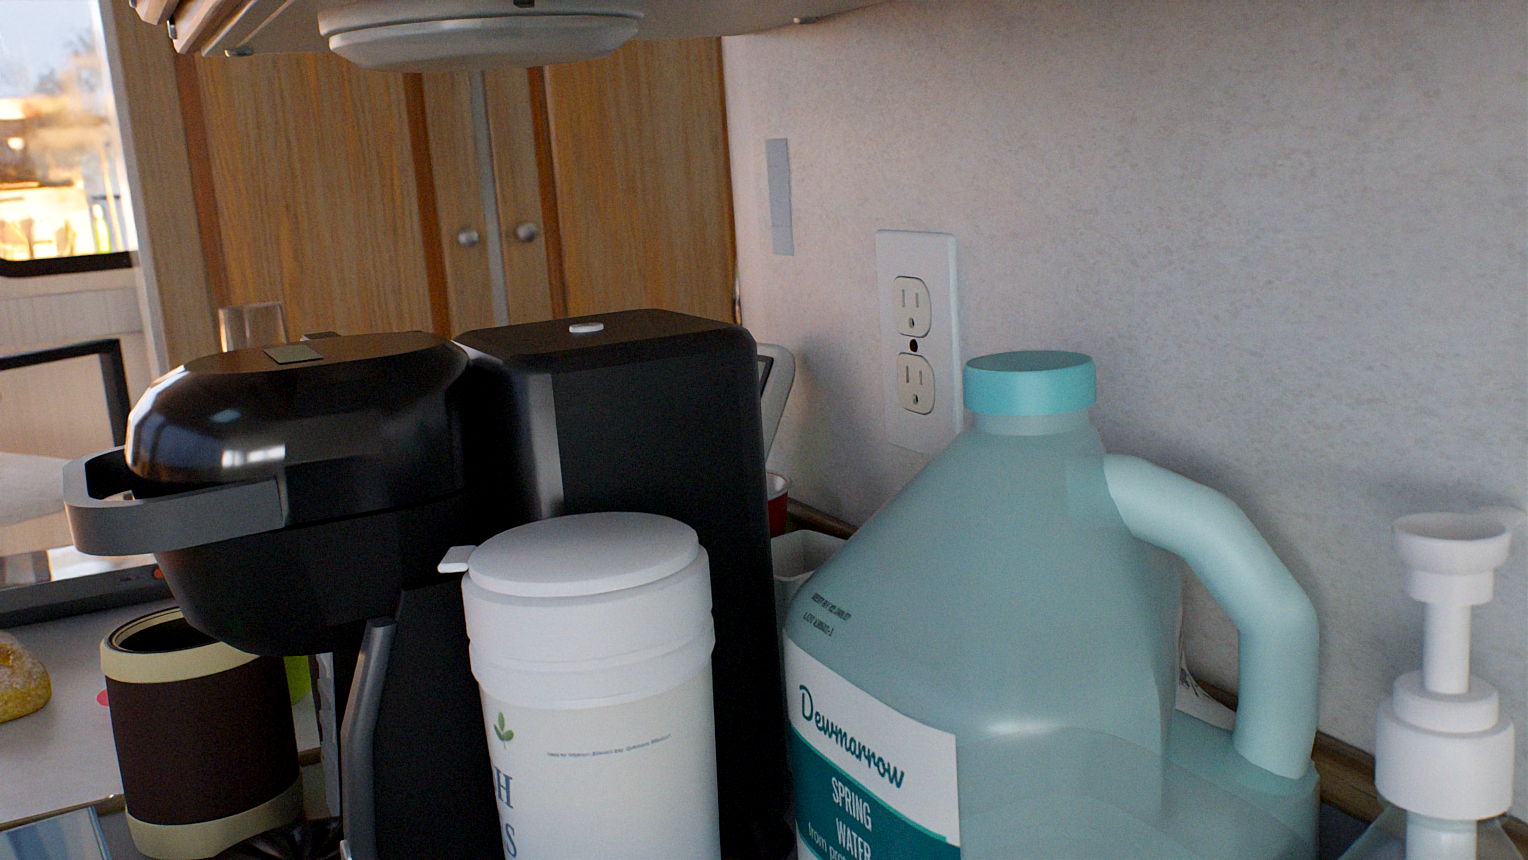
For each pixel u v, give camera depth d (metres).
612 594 0.441
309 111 2.002
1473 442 0.424
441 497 0.550
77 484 0.529
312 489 0.518
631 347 0.568
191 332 1.976
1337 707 0.489
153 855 0.690
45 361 1.649
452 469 0.549
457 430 0.549
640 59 2.201
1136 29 0.529
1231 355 0.510
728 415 0.588
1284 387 0.489
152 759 0.675
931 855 0.420
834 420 0.802
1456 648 0.364
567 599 0.439
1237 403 0.511
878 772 0.439
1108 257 0.563
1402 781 0.368
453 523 0.552
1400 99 0.429
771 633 0.617
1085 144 0.566
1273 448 0.498
